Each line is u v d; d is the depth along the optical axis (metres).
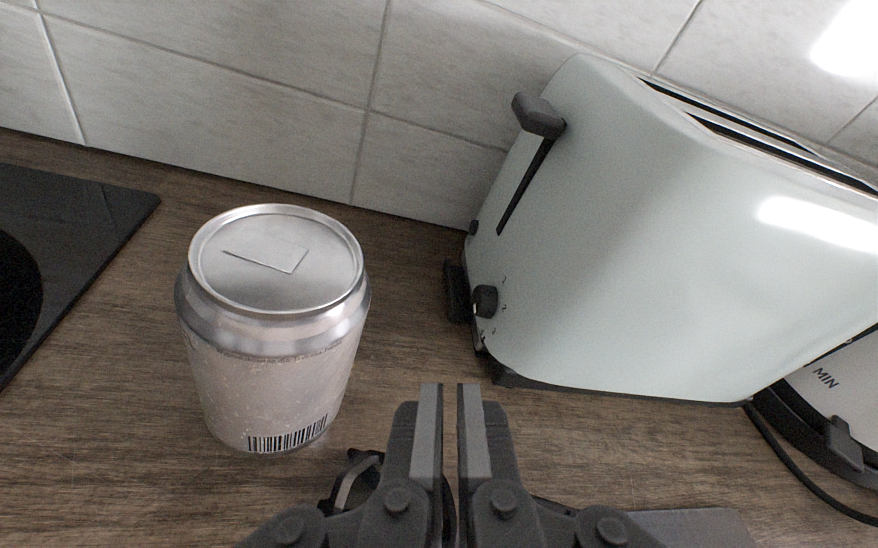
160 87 0.259
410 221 0.360
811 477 0.295
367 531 0.065
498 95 0.282
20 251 0.208
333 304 0.119
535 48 0.261
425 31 0.248
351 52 0.253
